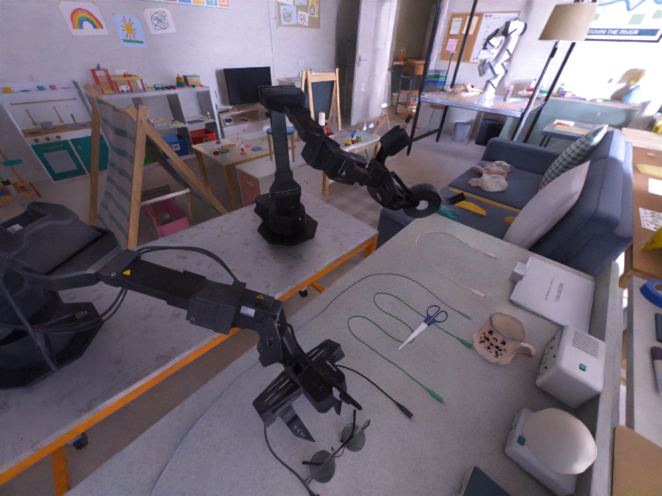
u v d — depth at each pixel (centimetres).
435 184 301.2
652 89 299.8
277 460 43.1
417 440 45.8
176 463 42.4
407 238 92.6
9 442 43.8
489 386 53.4
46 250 34.3
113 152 167.6
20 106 244.8
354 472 42.2
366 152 339.6
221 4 324.9
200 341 59.3
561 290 73.7
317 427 46.9
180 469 41.8
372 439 45.7
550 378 50.5
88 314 62.9
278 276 76.1
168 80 319.6
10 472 42.8
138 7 274.0
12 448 43.2
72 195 255.4
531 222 107.5
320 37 446.2
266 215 97.6
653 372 56.9
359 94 471.3
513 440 43.2
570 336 53.3
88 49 261.5
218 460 42.8
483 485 38.9
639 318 68.2
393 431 46.8
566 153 172.9
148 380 53.6
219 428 46.3
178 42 310.6
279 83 422.6
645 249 90.4
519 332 55.1
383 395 51.5
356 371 54.6
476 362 57.4
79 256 35.4
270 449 43.9
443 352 59.0
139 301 67.5
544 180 185.0
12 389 50.1
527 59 358.5
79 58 259.8
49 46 243.3
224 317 33.7
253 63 384.2
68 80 259.4
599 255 93.4
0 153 242.8
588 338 53.0
